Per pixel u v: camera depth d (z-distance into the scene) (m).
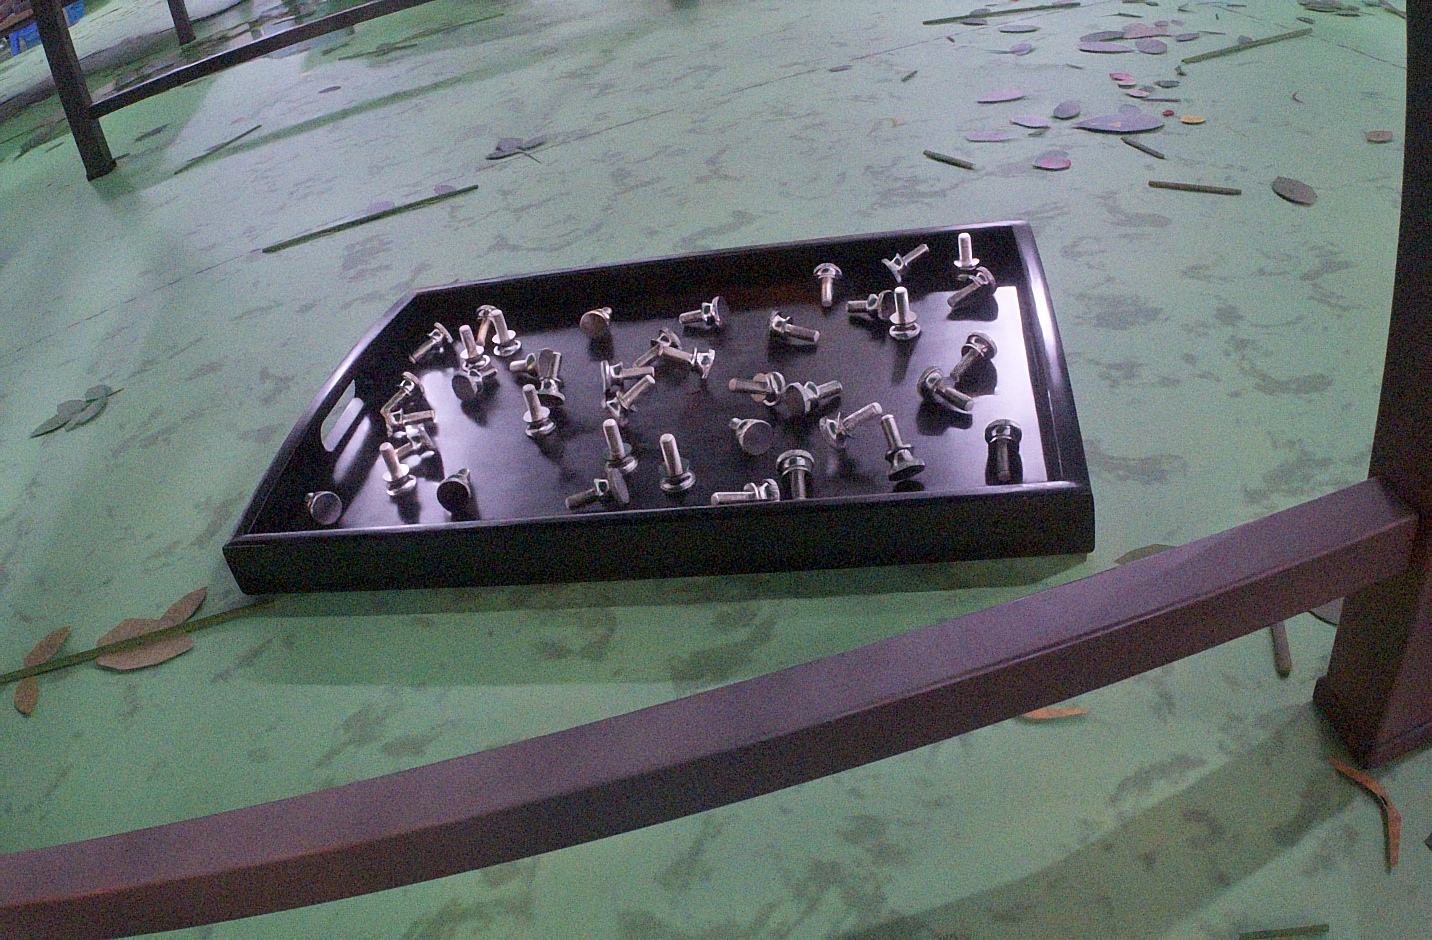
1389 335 0.311
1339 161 0.811
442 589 0.577
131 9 5.095
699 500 0.575
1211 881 0.357
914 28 1.302
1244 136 0.877
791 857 0.406
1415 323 0.296
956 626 0.320
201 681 0.549
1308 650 0.431
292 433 0.653
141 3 5.239
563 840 0.308
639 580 0.554
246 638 0.572
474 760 0.312
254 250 1.096
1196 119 0.918
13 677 0.575
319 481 0.663
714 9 1.576
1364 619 0.362
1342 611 0.377
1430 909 0.319
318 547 0.569
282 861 0.293
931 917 0.373
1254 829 0.369
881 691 0.306
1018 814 0.401
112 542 0.681
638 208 0.960
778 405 0.634
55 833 0.471
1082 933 0.354
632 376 0.679
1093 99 1.000
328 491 0.619
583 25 1.658
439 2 2.188
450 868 0.306
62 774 0.505
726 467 0.594
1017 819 0.399
